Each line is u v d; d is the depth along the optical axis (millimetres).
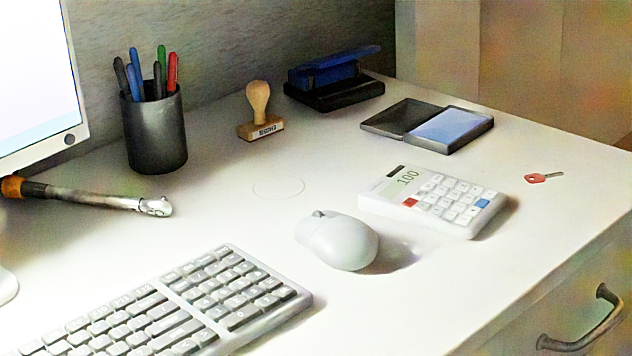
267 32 1514
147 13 1325
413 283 978
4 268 1001
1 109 949
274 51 1538
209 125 1324
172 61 1165
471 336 902
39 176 1192
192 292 924
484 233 1064
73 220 1093
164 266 1007
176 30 1374
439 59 1540
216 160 1228
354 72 1426
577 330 1140
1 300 935
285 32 1545
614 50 2055
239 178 1183
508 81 1731
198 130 1310
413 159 1226
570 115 1967
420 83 1516
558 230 1067
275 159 1229
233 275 951
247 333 884
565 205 1117
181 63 1399
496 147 1254
